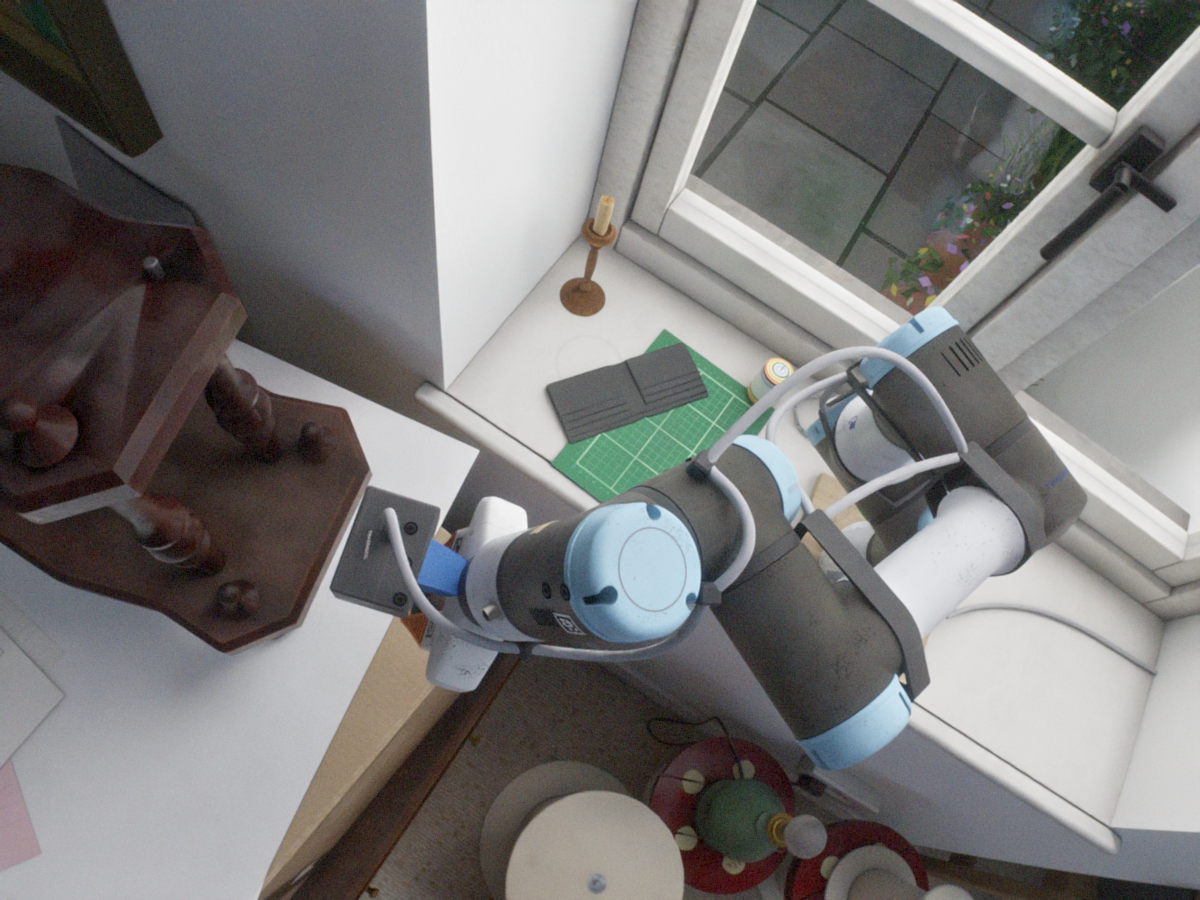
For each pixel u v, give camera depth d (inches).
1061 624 35.50
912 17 21.96
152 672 25.71
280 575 23.77
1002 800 37.33
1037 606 35.63
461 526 54.45
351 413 30.88
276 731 25.83
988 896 62.63
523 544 14.89
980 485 18.04
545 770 59.76
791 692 14.51
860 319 34.70
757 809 44.29
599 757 61.87
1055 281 25.72
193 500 24.11
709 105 29.88
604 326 37.03
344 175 23.84
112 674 25.38
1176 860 30.83
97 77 24.63
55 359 14.27
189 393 15.19
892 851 50.45
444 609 18.56
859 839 50.86
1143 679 35.20
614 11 25.13
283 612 23.36
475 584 16.15
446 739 45.31
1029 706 33.54
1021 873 63.91
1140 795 31.43
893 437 21.49
